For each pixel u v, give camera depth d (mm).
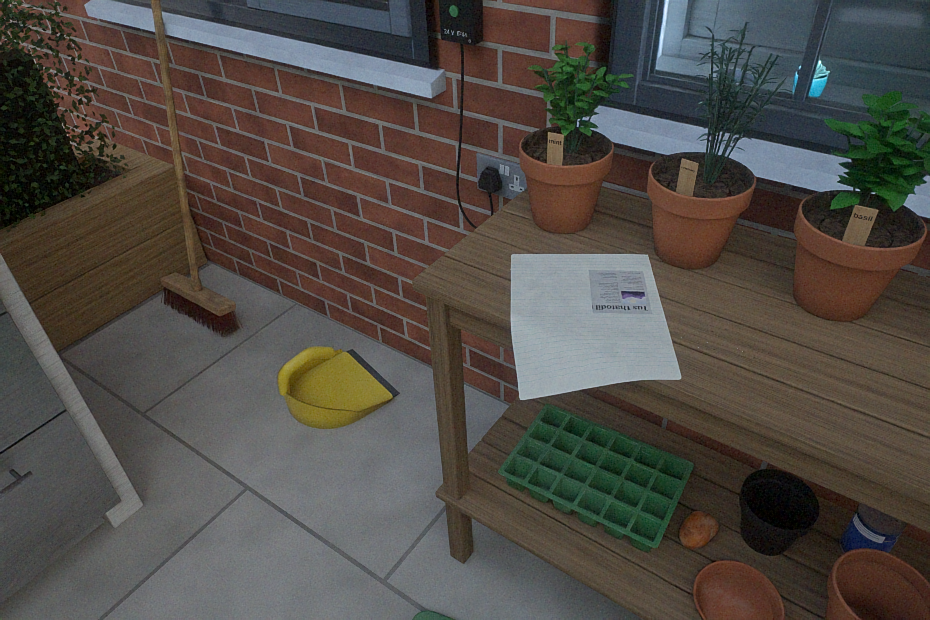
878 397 811
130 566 1535
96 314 2187
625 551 1254
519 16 1221
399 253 1803
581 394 1571
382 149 1623
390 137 1585
